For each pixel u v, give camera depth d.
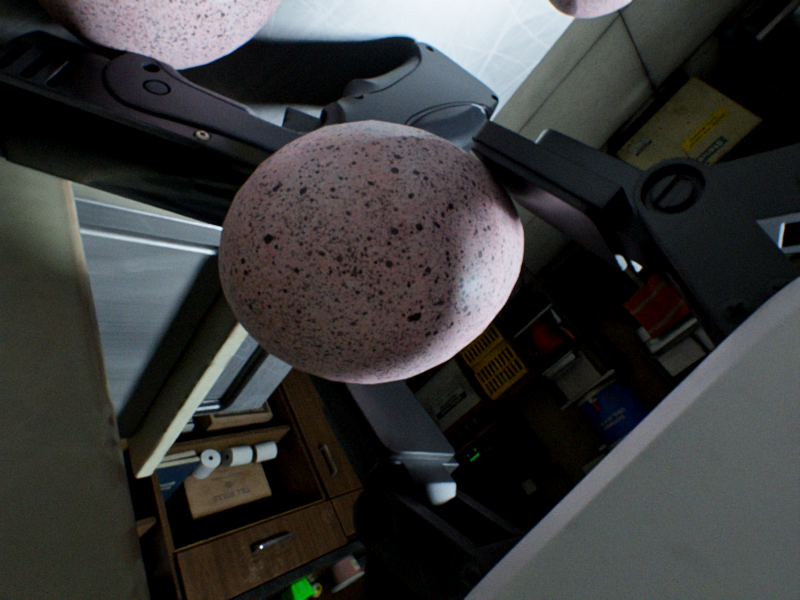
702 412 0.056
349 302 0.075
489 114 0.220
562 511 0.065
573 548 0.060
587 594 0.056
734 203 0.067
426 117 0.187
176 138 0.124
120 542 0.086
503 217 0.093
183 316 0.244
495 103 0.225
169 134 0.124
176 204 0.141
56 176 0.135
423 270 0.077
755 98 2.206
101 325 0.219
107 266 0.195
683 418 0.057
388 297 0.076
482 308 0.090
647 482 0.057
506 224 0.093
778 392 0.051
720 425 0.054
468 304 0.086
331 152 0.078
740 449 0.052
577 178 0.081
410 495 0.090
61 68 0.120
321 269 0.073
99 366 0.108
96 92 0.121
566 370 2.385
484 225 0.085
